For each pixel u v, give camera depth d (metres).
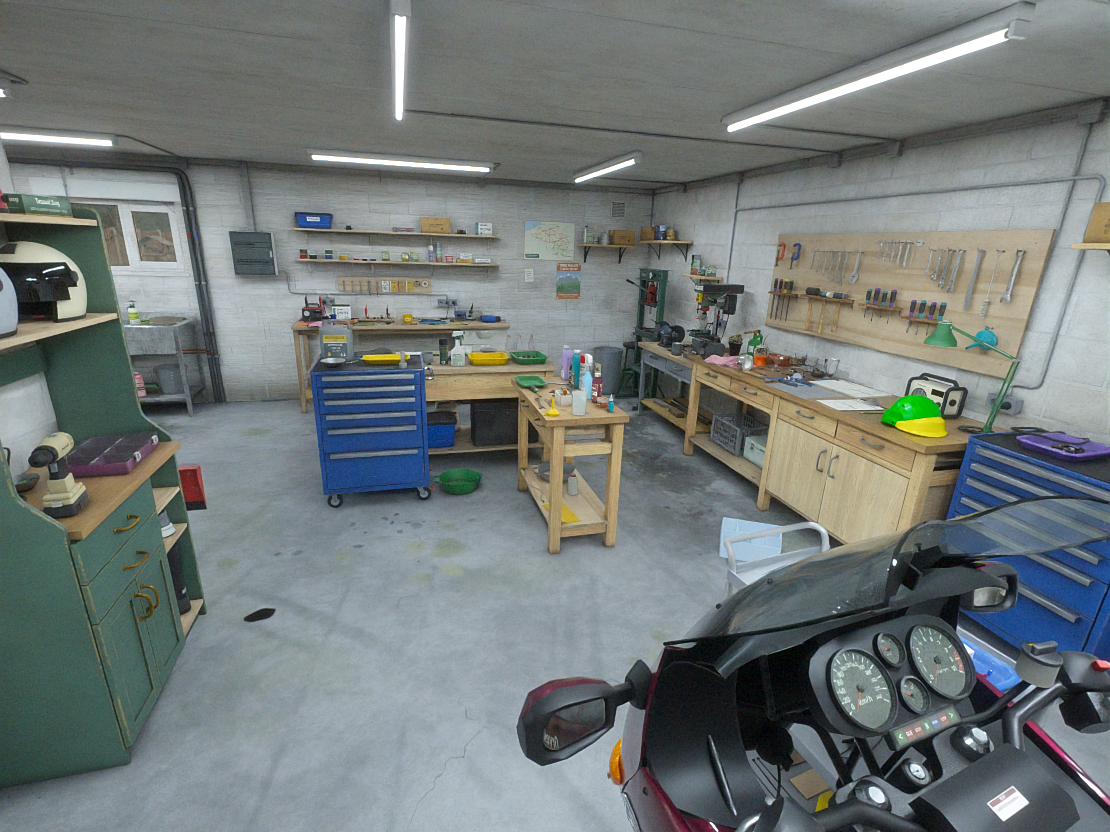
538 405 3.157
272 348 5.868
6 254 1.728
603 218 6.413
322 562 3.027
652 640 2.511
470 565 3.048
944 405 2.919
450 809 1.730
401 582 2.874
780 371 4.019
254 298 5.675
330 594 2.757
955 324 3.001
